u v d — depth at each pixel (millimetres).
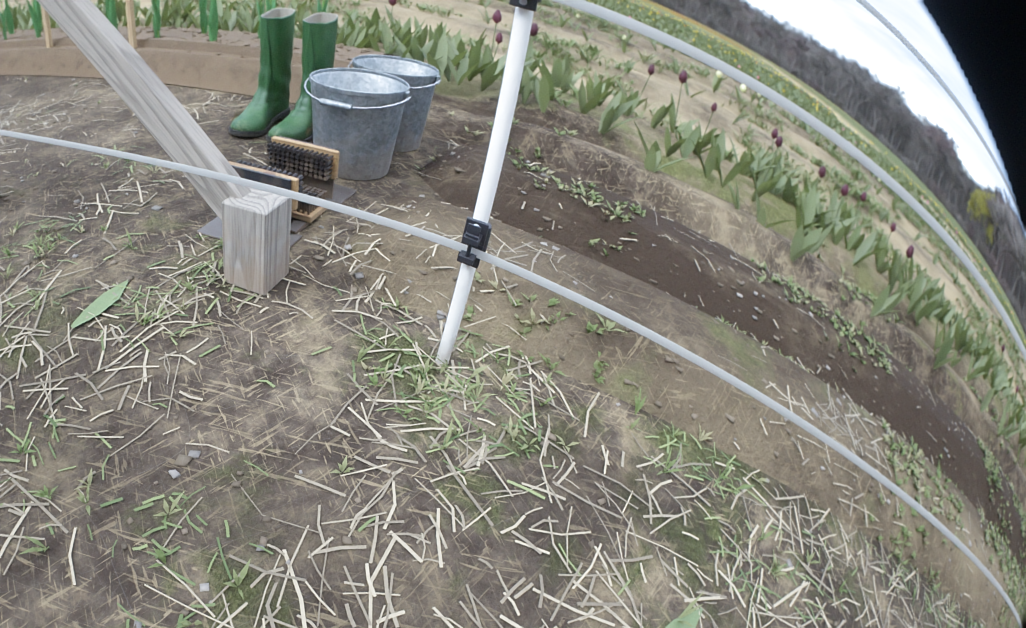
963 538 539
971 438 753
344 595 660
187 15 2713
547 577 672
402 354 940
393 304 1027
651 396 873
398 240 1056
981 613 444
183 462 780
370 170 1360
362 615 643
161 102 877
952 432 763
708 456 806
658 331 891
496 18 1783
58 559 678
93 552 687
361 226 1217
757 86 377
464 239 714
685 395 854
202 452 796
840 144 342
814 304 1055
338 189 1331
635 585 657
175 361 916
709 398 839
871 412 902
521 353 947
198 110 1753
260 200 939
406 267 1039
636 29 425
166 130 914
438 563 688
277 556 693
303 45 1416
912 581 587
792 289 1078
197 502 739
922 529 612
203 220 1221
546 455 804
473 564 687
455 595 659
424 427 835
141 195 1301
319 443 811
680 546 693
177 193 1312
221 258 1117
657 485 764
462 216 1108
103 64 870
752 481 770
